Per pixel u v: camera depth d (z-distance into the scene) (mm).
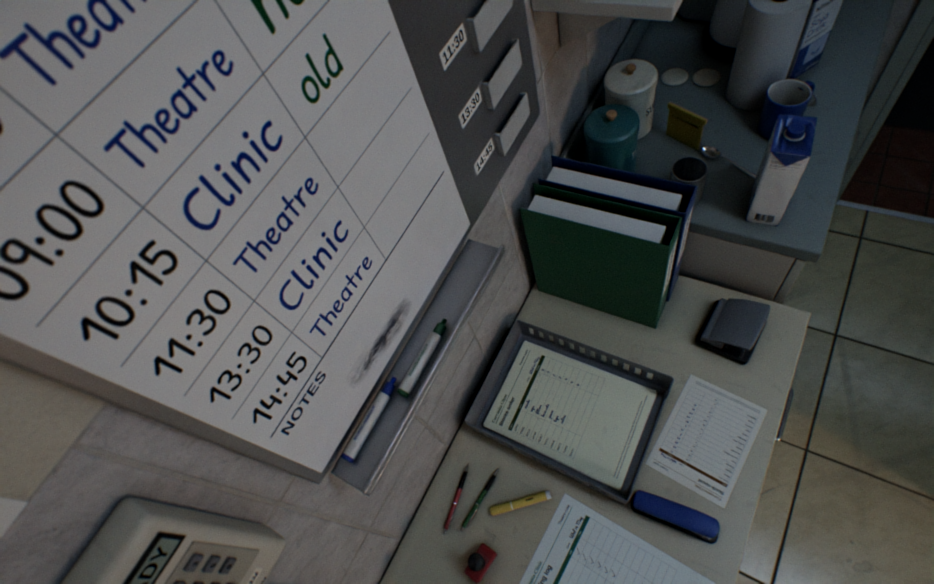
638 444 1011
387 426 715
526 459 1052
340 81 499
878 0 1222
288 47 437
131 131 351
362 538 888
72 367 367
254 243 471
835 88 1126
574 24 902
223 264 449
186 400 460
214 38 381
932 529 1417
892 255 1814
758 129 1111
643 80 1079
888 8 1202
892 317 1713
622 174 969
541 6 803
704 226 1040
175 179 388
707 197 1069
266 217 473
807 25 1048
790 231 987
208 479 536
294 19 434
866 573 1405
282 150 465
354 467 697
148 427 455
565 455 1027
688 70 1260
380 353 718
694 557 901
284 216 492
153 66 351
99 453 424
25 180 309
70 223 337
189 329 440
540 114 979
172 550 460
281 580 712
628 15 747
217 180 419
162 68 356
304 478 657
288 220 497
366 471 690
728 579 874
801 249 965
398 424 712
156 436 465
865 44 1166
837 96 1115
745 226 1015
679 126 1128
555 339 1124
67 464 402
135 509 440
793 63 1124
